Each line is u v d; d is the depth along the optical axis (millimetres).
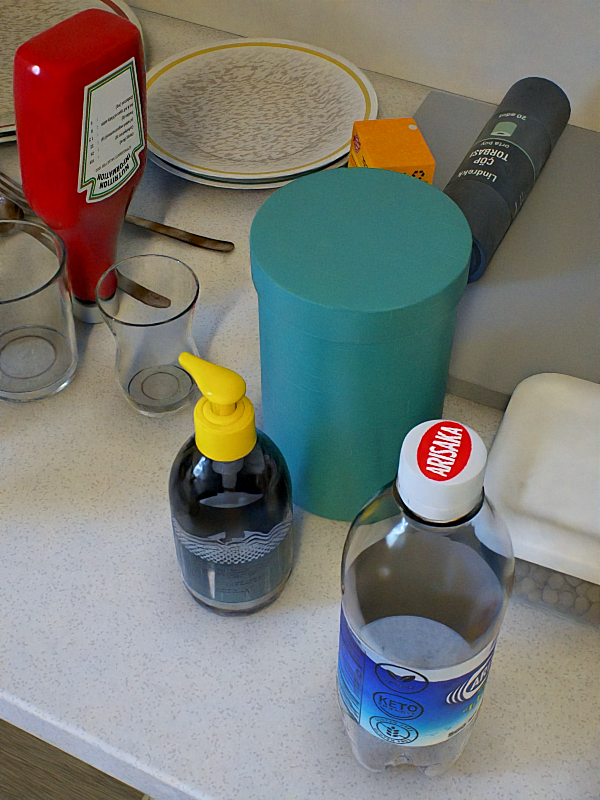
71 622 616
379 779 556
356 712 520
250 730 573
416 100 949
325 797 550
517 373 714
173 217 848
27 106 623
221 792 552
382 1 931
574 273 776
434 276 542
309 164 843
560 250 793
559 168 856
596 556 552
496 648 604
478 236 733
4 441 702
